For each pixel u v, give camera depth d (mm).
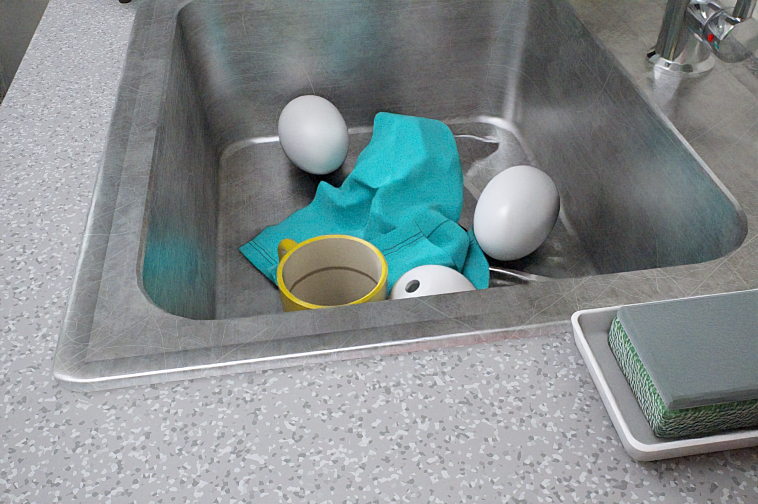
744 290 403
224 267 685
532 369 370
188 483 326
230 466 332
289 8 760
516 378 366
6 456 339
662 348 337
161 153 536
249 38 773
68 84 603
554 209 657
